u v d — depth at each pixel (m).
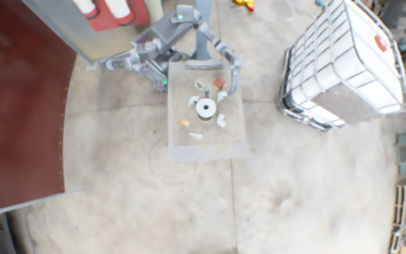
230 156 1.022
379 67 0.725
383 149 2.254
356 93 0.895
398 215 2.114
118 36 1.196
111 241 1.331
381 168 2.201
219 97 0.983
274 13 1.963
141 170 1.468
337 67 0.845
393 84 0.760
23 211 1.061
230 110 1.037
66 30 0.842
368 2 1.262
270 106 1.780
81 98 1.372
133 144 1.471
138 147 1.479
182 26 0.761
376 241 2.109
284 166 1.757
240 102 1.063
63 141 1.037
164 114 1.552
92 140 1.381
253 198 1.660
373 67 0.704
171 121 0.968
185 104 0.984
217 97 1.006
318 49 1.093
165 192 1.498
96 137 1.392
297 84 1.387
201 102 0.855
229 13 1.802
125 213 1.398
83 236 1.261
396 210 2.325
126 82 1.492
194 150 0.982
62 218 1.219
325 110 1.379
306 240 1.758
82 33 0.971
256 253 1.621
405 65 1.919
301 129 1.842
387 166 2.264
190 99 0.956
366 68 0.650
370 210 2.070
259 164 1.700
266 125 1.751
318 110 1.438
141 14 0.964
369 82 0.741
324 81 1.014
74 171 1.310
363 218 2.018
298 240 1.734
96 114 1.405
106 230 1.333
